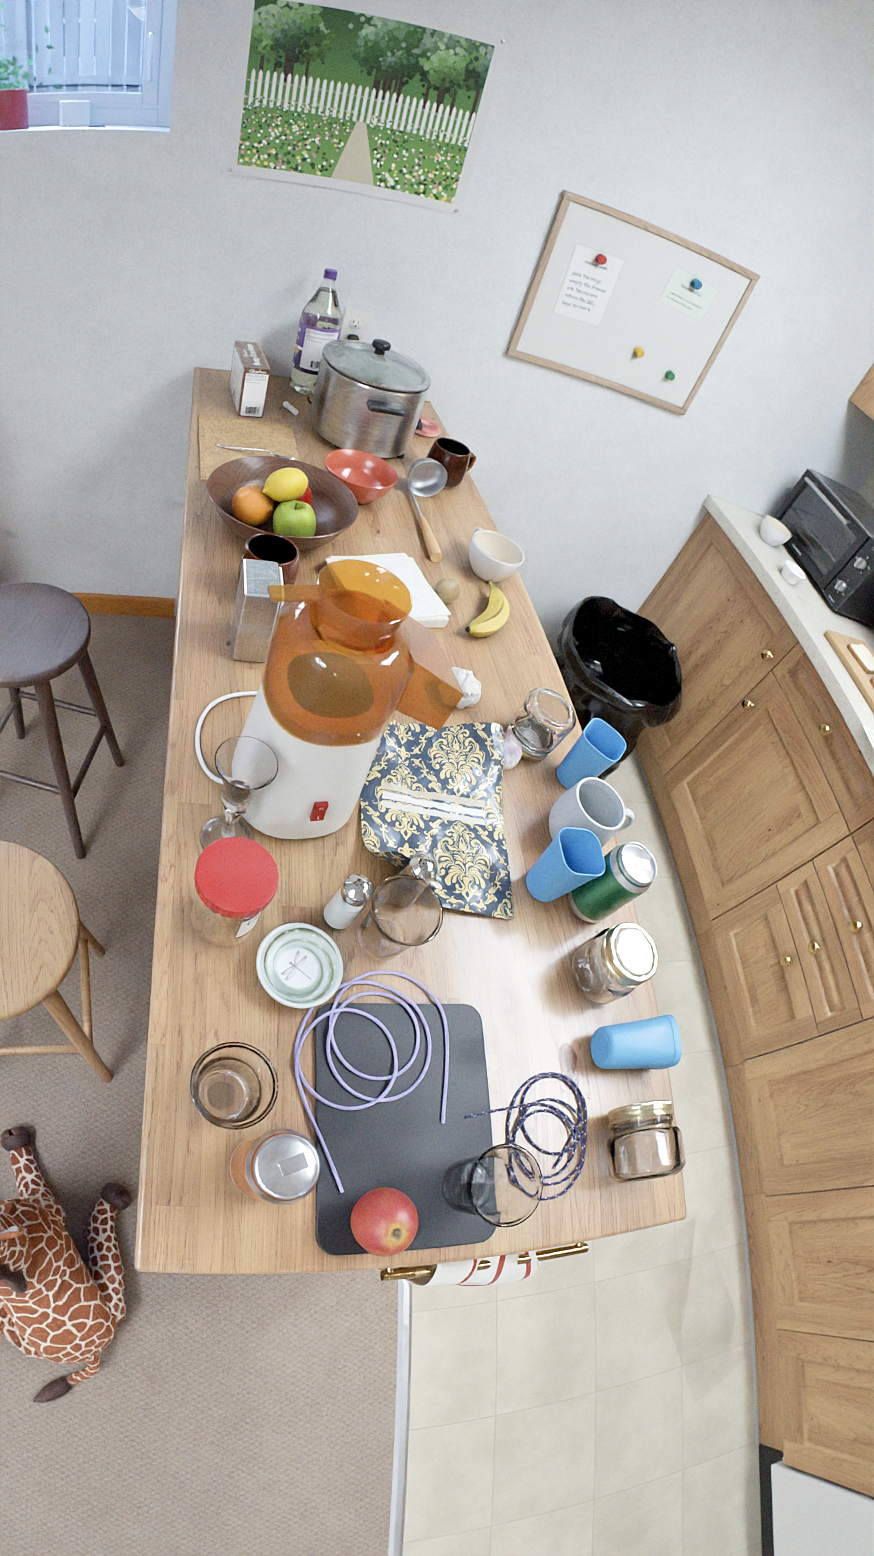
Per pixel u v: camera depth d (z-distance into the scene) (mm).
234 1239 556
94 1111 1458
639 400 1366
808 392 1176
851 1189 953
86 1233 1312
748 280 981
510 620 1032
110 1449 1053
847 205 748
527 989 699
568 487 1664
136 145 992
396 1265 545
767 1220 1172
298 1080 635
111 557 2075
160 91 1003
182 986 685
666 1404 1057
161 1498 996
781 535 1398
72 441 1697
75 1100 1468
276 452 1244
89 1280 1141
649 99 724
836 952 1149
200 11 735
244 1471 1036
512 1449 1040
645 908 1813
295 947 705
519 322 1251
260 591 819
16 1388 1112
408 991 694
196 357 1463
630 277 1077
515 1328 1203
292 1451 1063
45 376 1516
